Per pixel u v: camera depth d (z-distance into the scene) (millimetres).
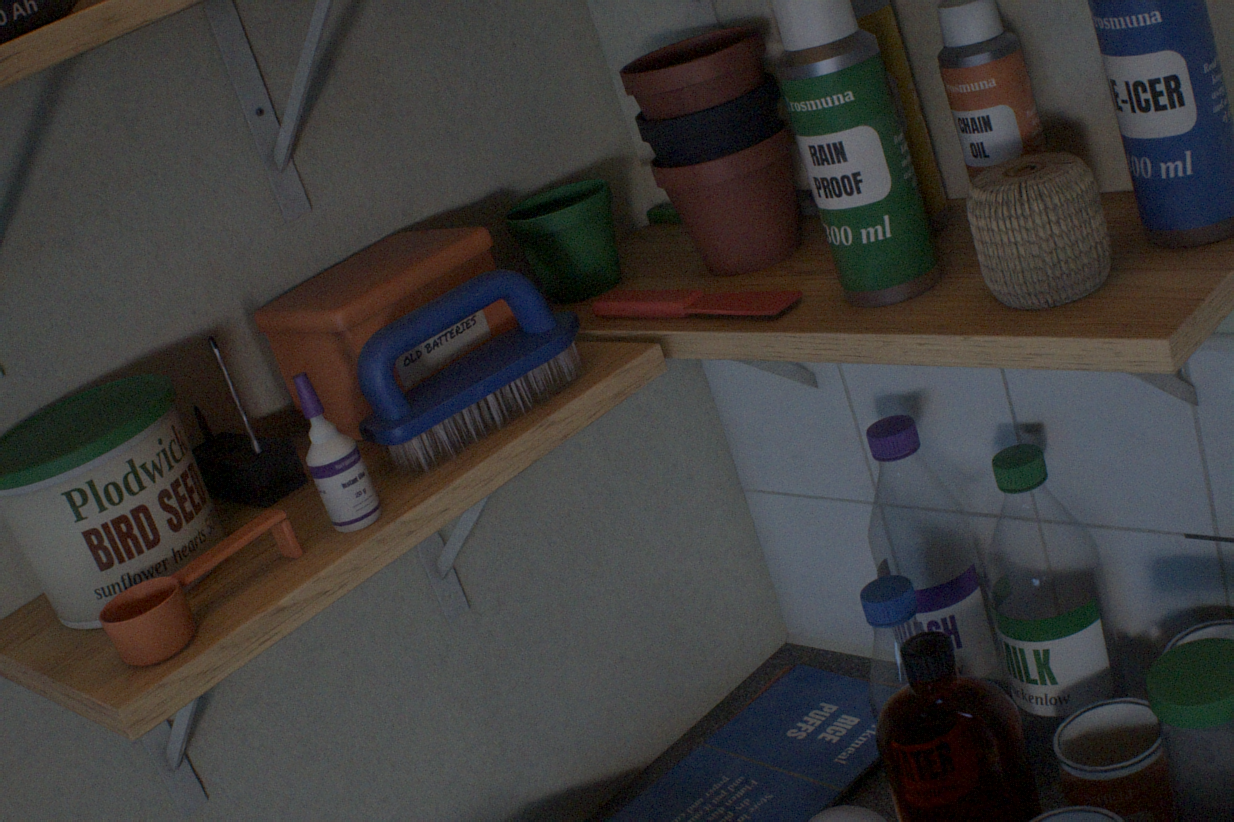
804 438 1322
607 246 1160
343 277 1060
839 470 1311
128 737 788
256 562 906
